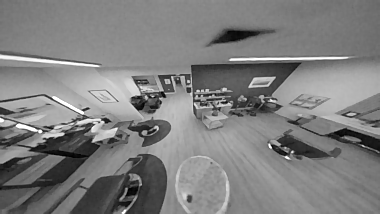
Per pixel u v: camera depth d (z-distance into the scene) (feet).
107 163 5.448
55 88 5.657
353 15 1.025
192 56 3.218
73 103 6.434
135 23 1.030
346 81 5.999
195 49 2.269
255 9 0.866
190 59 3.913
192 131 8.146
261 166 4.967
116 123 9.969
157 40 1.573
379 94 5.058
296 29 1.333
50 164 4.157
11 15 0.830
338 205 3.462
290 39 1.768
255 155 5.624
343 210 3.336
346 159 5.182
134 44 1.737
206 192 2.622
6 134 3.830
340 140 6.379
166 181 4.419
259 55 3.512
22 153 4.102
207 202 2.420
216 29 1.244
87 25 1.036
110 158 5.771
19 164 3.688
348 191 3.842
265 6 0.830
